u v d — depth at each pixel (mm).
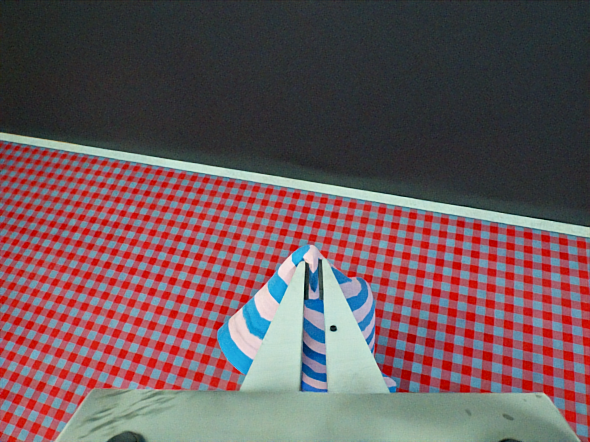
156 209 806
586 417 540
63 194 855
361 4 466
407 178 710
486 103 533
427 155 647
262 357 128
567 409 547
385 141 647
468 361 594
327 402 78
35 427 613
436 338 617
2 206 857
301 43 534
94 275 742
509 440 67
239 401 79
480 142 593
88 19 599
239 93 645
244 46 564
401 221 729
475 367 589
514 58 470
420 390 581
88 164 893
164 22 566
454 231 707
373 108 595
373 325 361
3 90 824
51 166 903
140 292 714
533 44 449
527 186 643
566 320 608
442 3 440
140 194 831
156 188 834
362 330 305
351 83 567
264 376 119
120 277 734
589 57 444
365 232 726
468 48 475
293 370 122
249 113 679
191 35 572
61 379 648
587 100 488
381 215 741
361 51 519
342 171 744
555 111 514
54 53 684
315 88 593
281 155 754
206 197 807
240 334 207
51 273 755
